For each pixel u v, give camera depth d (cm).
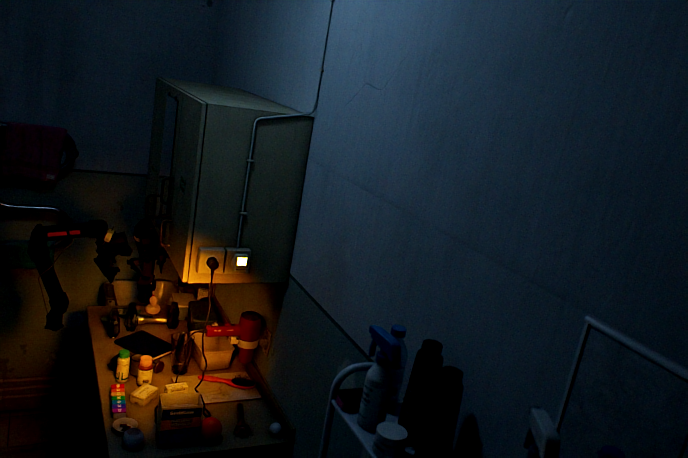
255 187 205.7
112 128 320.0
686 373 85.5
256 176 204.6
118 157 325.7
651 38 93.6
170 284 349.9
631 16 96.9
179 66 324.3
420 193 148.3
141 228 262.5
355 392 141.2
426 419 118.5
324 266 195.5
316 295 200.1
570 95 107.5
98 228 249.7
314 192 204.6
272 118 200.0
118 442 195.8
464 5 135.5
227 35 307.8
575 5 107.2
